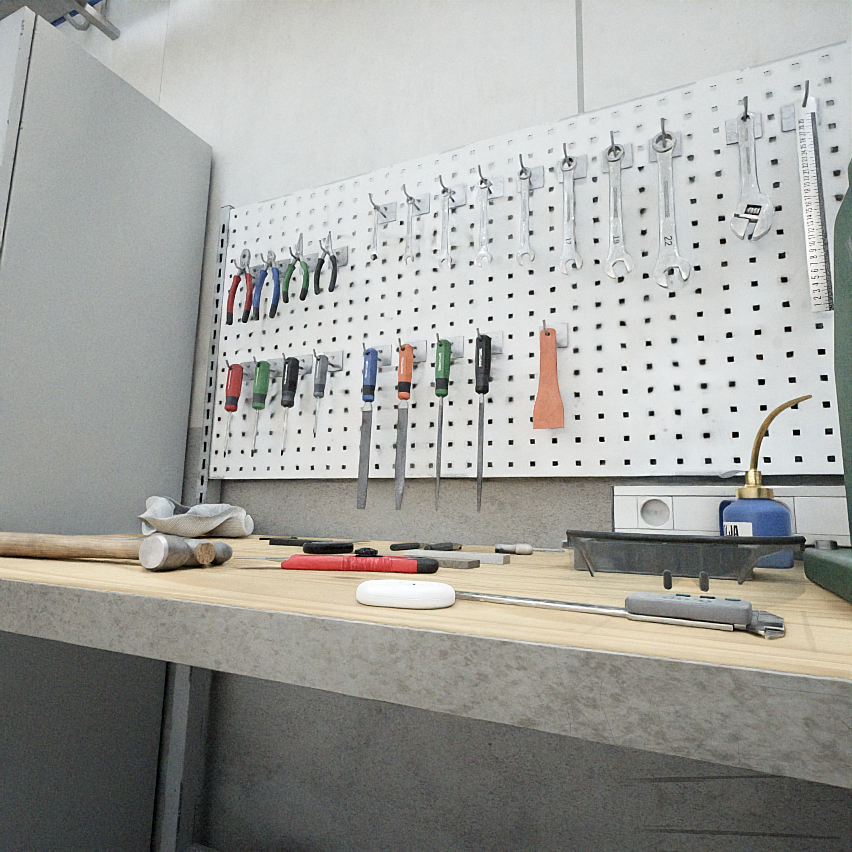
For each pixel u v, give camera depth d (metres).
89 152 1.201
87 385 1.172
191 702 1.170
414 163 1.171
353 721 1.099
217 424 1.299
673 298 0.911
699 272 0.900
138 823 1.227
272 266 1.244
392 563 0.518
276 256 1.299
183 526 0.995
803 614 0.337
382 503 1.144
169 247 1.374
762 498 0.693
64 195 1.148
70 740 1.106
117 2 1.850
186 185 1.430
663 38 1.040
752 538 0.352
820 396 0.805
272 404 1.237
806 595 0.426
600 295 0.963
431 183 1.146
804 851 0.779
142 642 0.371
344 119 1.347
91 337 1.185
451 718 1.017
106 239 1.226
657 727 0.237
